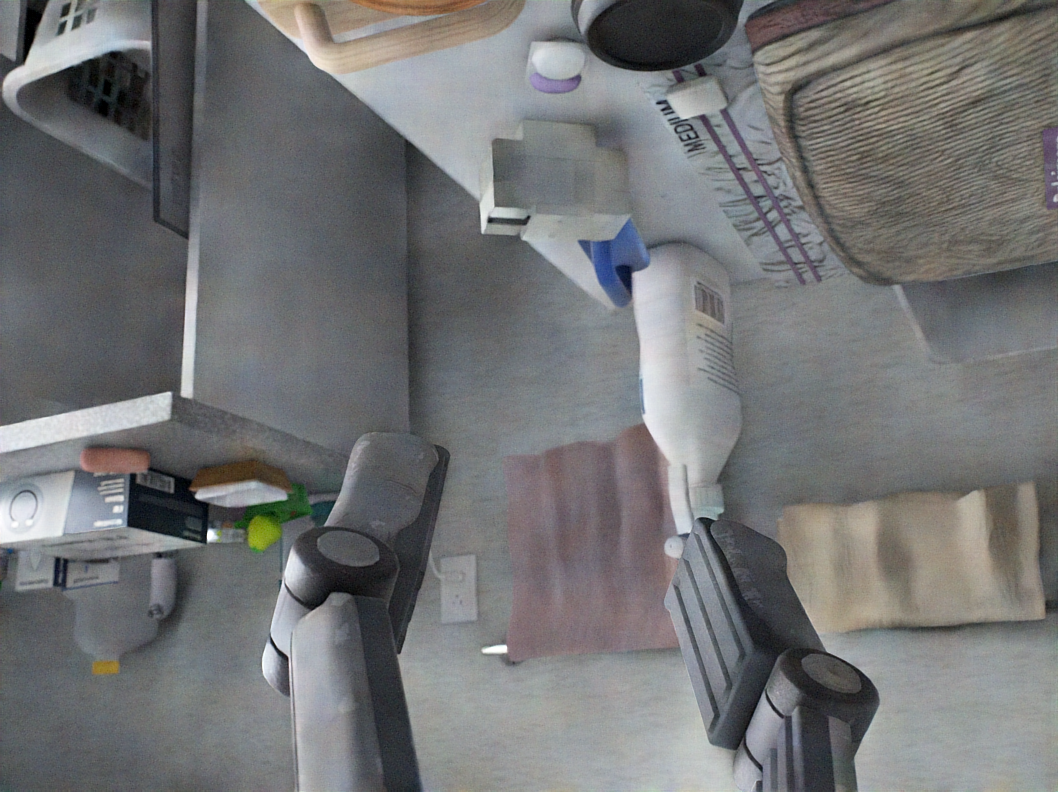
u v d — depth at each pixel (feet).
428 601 6.537
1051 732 5.028
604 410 6.340
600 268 2.559
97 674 7.025
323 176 6.417
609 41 1.470
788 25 1.895
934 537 5.195
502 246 6.905
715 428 2.799
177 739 7.075
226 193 5.596
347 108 6.779
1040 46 1.828
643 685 5.867
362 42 1.711
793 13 1.893
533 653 5.898
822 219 2.441
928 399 5.591
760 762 0.431
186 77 5.656
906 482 5.542
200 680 7.108
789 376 5.923
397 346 6.855
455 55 2.076
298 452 5.780
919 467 5.532
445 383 6.847
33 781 7.495
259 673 6.928
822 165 2.187
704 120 2.144
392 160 7.176
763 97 2.027
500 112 2.265
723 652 0.468
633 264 2.775
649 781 5.736
